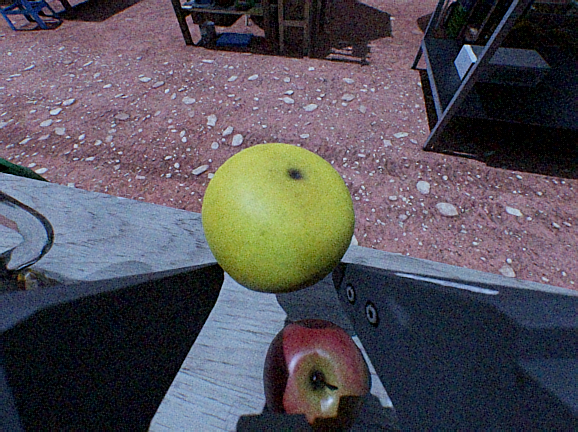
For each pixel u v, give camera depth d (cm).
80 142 140.4
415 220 106.2
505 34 84.1
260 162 7.8
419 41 222.2
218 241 7.4
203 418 14.6
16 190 25.6
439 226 104.2
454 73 138.6
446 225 104.6
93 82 183.0
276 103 163.2
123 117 154.2
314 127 147.0
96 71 193.1
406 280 5.6
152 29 247.2
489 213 108.6
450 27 223.1
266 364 12.7
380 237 101.2
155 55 210.5
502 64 123.5
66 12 282.8
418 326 5.2
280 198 7.0
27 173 100.6
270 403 11.6
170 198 115.1
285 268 7.1
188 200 114.2
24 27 254.2
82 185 120.6
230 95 169.1
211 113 156.9
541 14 199.8
